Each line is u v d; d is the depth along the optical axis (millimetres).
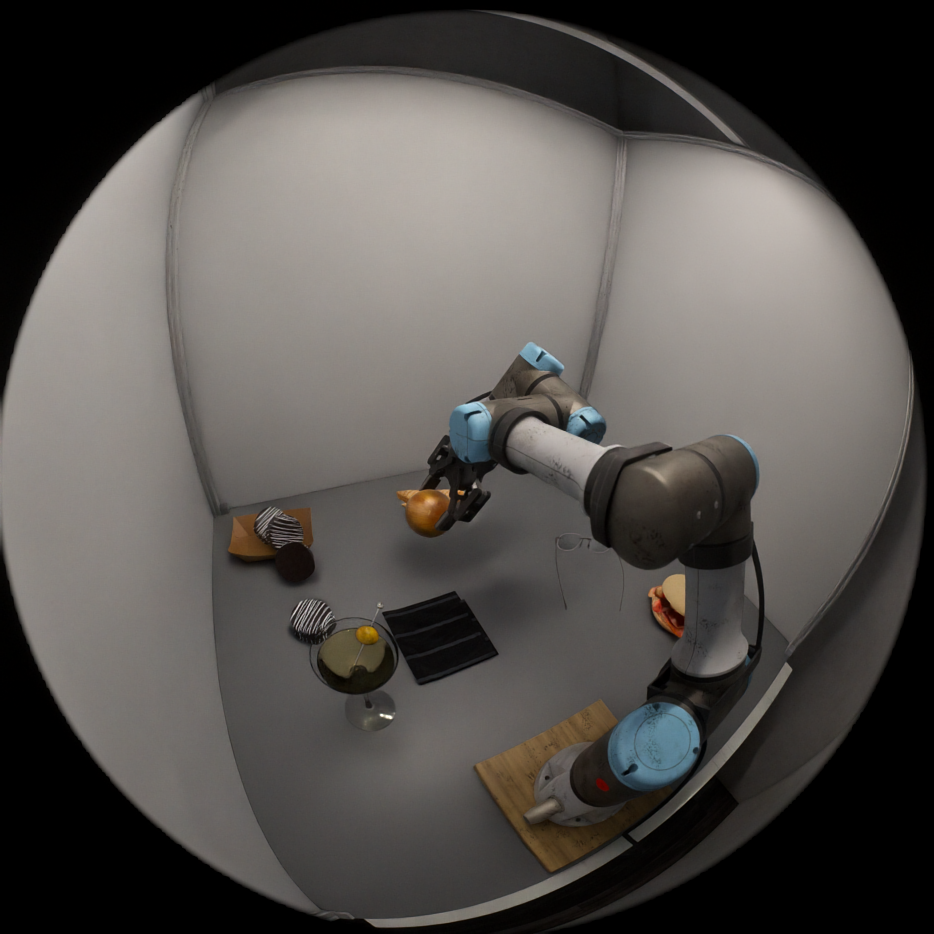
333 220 536
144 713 180
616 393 924
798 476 510
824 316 373
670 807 305
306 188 477
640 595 652
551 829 298
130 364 319
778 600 561
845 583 385
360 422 789
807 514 495
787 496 539
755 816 350
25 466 94
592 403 1012
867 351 292
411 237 615
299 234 524
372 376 745
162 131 133
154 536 357
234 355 589
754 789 564
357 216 550
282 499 789
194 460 627
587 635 578
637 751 229
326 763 368
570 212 704
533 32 366
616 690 490
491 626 587
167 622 324
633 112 623
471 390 869
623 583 652
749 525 268
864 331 283
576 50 446
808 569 492
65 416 164
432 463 640
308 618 526
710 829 545
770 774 528
